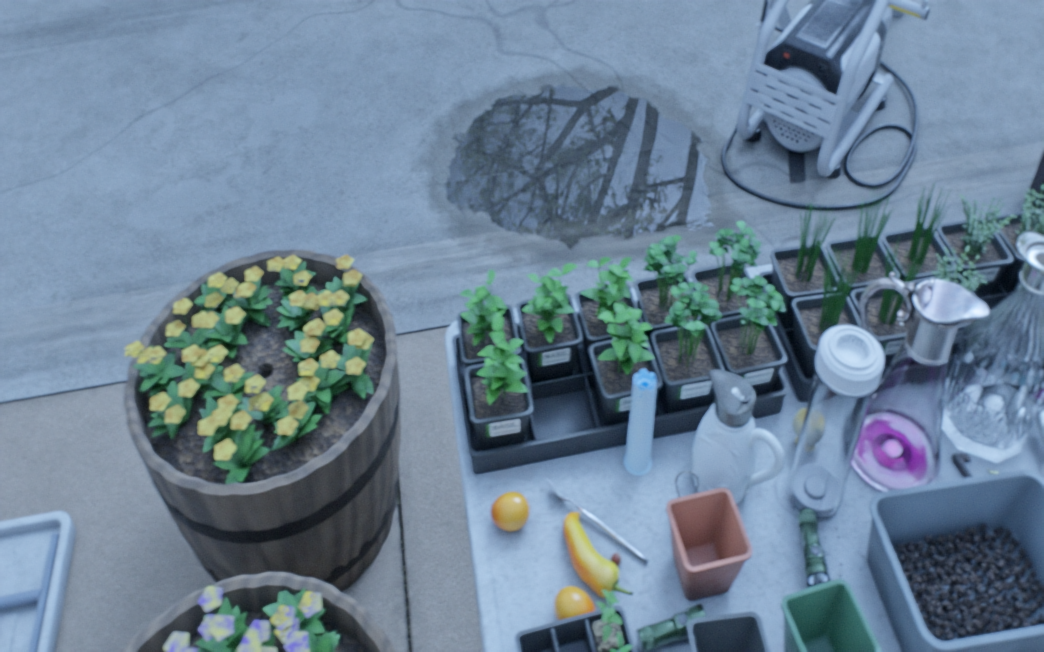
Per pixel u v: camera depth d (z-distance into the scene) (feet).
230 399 6.062
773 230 9.247
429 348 8.431
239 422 5.935
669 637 3.813
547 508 4.323
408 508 7.373
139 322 8.774
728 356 4.515
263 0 12.464
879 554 3.904
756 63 9.498
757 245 4.556
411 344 8.470
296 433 6.005
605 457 4.490
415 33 11.801
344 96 10.984
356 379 6.350
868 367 3.678
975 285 4.483
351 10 12.216
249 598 5.420
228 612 5.221
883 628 3.894
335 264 7.034
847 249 4.963
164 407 6.087
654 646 3.810
